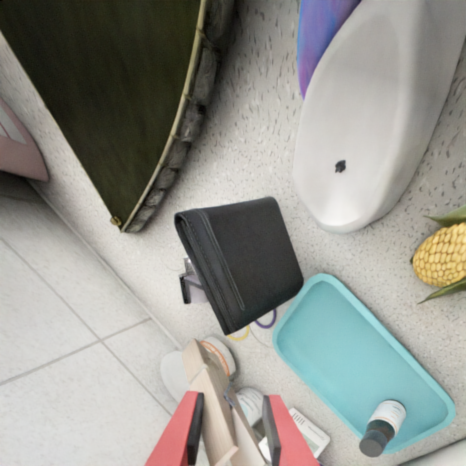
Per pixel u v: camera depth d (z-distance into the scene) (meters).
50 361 0.402
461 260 0.223
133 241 0.440
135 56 0.302
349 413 0.397
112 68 0.317
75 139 0.372
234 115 0.300
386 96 0.198
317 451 0.432
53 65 0.350
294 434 0.081
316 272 0.332
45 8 0.333
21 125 0.438
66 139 0.379
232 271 0.264
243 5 0.277
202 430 0.092
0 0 0.354
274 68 0.275
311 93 0.209
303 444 0.077
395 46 0.194
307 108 0.212
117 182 0.368
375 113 0.203
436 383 0.310
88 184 0.430
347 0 0.230
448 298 0.283
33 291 0.424
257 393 0.466
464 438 0.350
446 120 0.241
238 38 0.283
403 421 0.373
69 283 0.455
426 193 0.256
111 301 0.480
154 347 0.489
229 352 0.443
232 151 0.312
